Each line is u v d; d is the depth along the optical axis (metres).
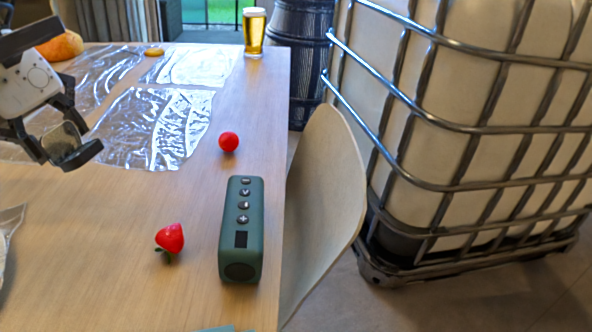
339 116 0.726
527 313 1.188
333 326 1.195
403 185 1.091
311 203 0.808
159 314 0.420
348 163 0.638
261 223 0.463
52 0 1.982
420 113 0.906
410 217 1.120
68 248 0.500
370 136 1.205
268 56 1.191
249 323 0.413
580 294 1.232
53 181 0.627
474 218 1.136
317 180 0.792
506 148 0.939
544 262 1.389
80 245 0.505
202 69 1.081
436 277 1.341
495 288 1.295
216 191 0.610
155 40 2.009
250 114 0.839
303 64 1.903
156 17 1.924
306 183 0.857
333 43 1.512
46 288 0.442
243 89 0.958
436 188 0.975
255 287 0.455
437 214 1.073
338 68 1.459
